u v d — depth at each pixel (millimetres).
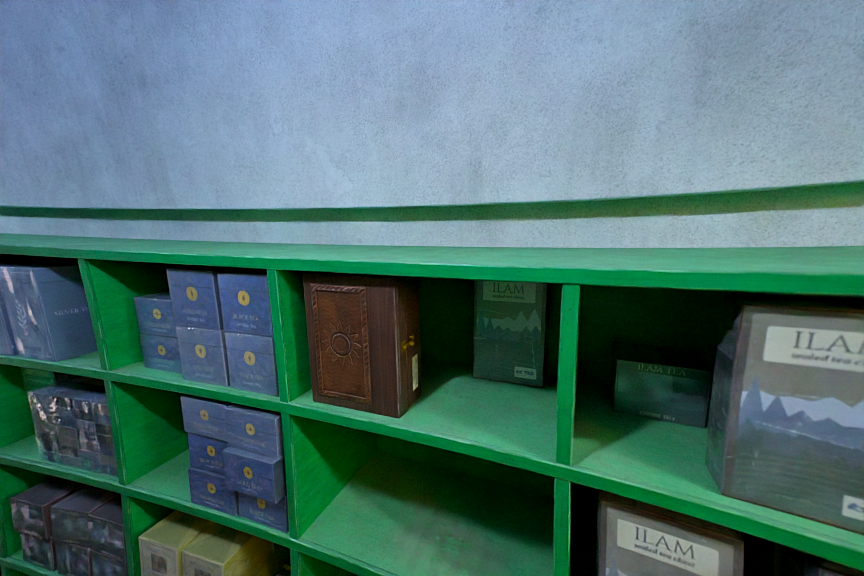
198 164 922
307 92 774
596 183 606
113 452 868
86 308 899
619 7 560
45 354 873
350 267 532
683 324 626
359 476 835
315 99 770
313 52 752
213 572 780
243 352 669
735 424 412
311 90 769
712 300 606
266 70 800
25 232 1309
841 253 479
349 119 750
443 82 667
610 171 596
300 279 640
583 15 576
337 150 773
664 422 568
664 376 558
